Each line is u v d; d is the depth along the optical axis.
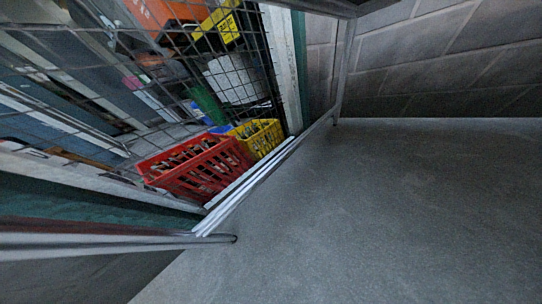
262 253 0.391
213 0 0.839
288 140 0.825
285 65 0.523
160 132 2.345
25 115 0.943
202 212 0.481
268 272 0.351
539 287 0.244
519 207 0.348
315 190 0.540
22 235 0.117
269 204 0.533
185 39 1.029
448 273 0.281
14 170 0.182
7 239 0.112
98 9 1.432
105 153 1.283
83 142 1.167
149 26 0.831
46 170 0.201
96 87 2.259
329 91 0.948
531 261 0.270
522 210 0.341
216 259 0.406
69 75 2.032
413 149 0.610
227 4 0.532
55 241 0.133
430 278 0.281
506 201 0.365
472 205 0.375
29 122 0.942
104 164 1.222
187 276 0.385
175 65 1.619
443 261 0.297
